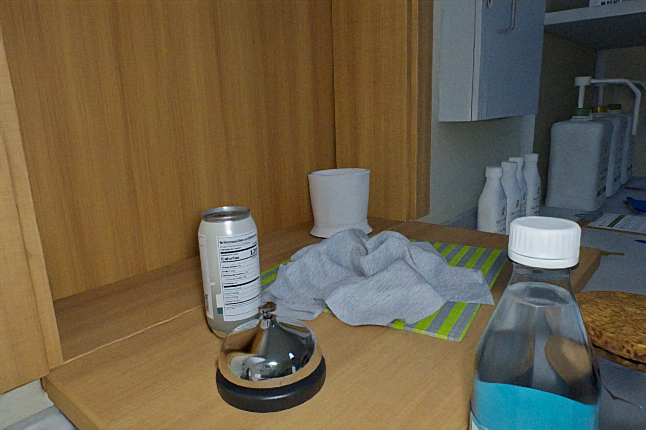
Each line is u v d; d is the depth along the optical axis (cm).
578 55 159.2
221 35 64.9
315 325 43.5
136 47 55.8
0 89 32.7
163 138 60.0
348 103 82.9
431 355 37.6
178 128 61.5
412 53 74.3
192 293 52.1
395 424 29.7
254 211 73.8
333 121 86.2
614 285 67.7
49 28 48.4
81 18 50.7
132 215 58.0
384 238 52.5
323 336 41.3
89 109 52.5
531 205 96.4
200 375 35.9
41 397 37.7
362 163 83.6
